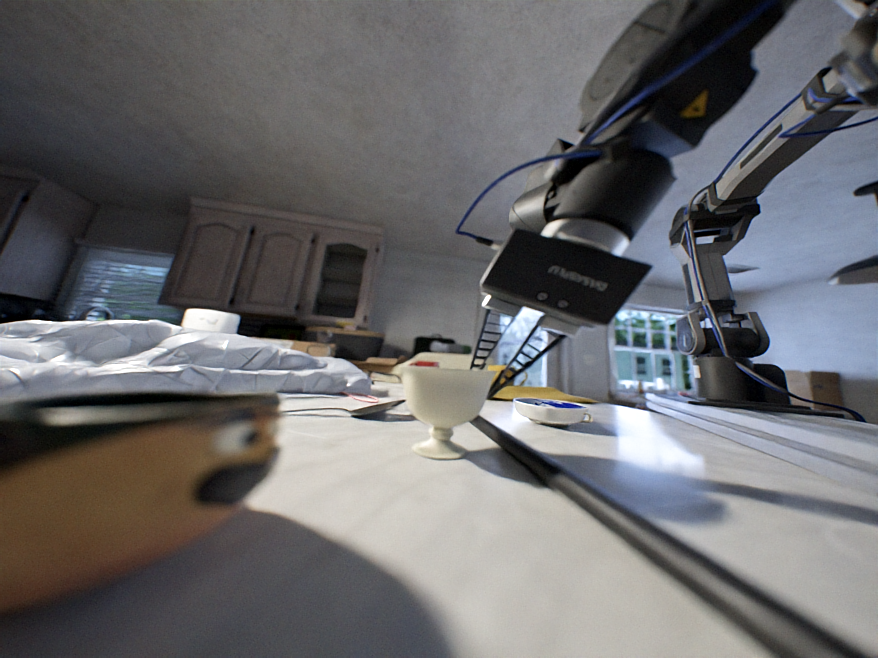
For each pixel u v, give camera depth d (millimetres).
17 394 241
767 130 1065
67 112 1173
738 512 121
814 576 83
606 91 146
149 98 1084
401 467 150
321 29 824
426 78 947
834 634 52
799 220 1627
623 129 145
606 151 142
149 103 1106
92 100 1108
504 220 1817
